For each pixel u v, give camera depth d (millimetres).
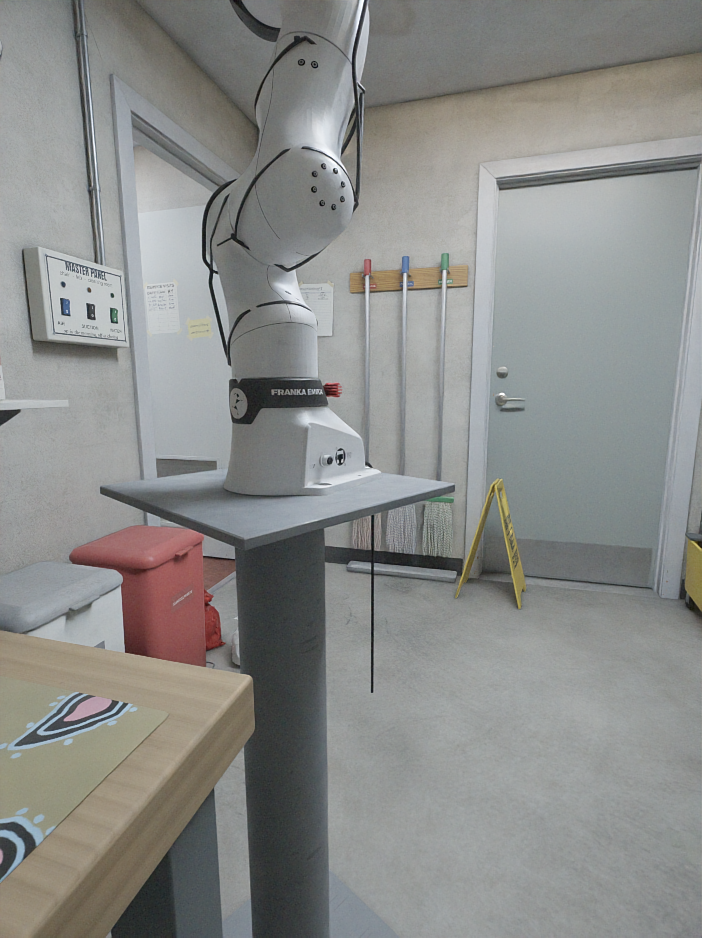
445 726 1567
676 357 2395
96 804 188
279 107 559
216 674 272
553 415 2596
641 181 2318
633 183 2329
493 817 1237
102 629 1317
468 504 2707
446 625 2225
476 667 1894
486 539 2804
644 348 2428
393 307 2663
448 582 2709
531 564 2755
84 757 211
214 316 2823
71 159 1590
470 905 1028
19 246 1436
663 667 1889
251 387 596
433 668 1888
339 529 2970
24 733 225
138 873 188
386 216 2596
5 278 1400
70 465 1642
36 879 159
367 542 2846
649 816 1238
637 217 2346
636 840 1173
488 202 2432
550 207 2442
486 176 2416
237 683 264
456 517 2755
